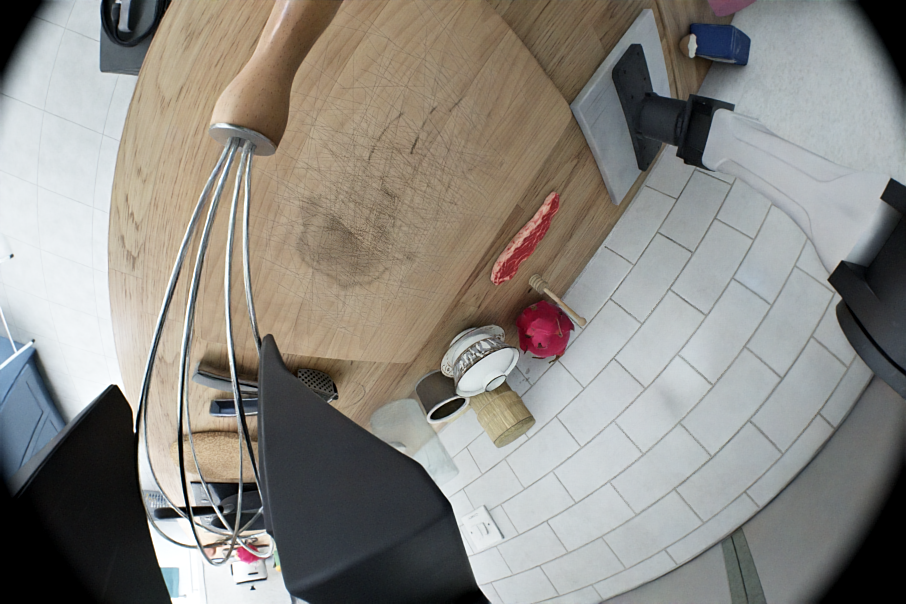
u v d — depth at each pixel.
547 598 0.270
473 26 0.142
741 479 0.177
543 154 0.239
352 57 0.126
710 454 0.223
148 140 0.098
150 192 0.114
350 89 0.137
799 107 0.187
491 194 0.238
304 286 0.199
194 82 0.098
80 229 0.454
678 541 0.197
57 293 0.444
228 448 0.268
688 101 0.201
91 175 0.417
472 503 0.461
